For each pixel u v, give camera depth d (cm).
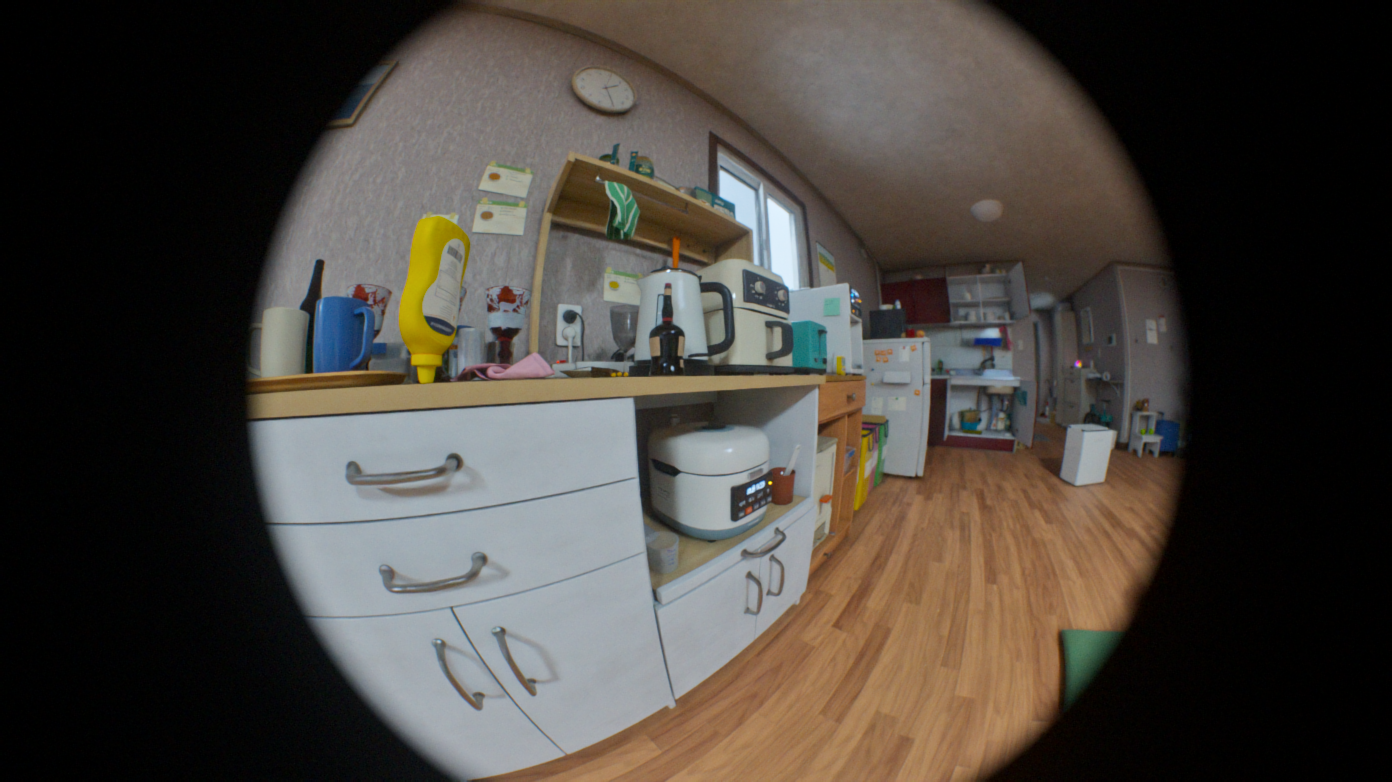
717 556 53.6
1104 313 137.6
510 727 15.8
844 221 229.0
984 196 133.6
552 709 22.4
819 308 117.7
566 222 64.5
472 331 40.7
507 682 19.2
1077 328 221.7
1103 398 153.1
